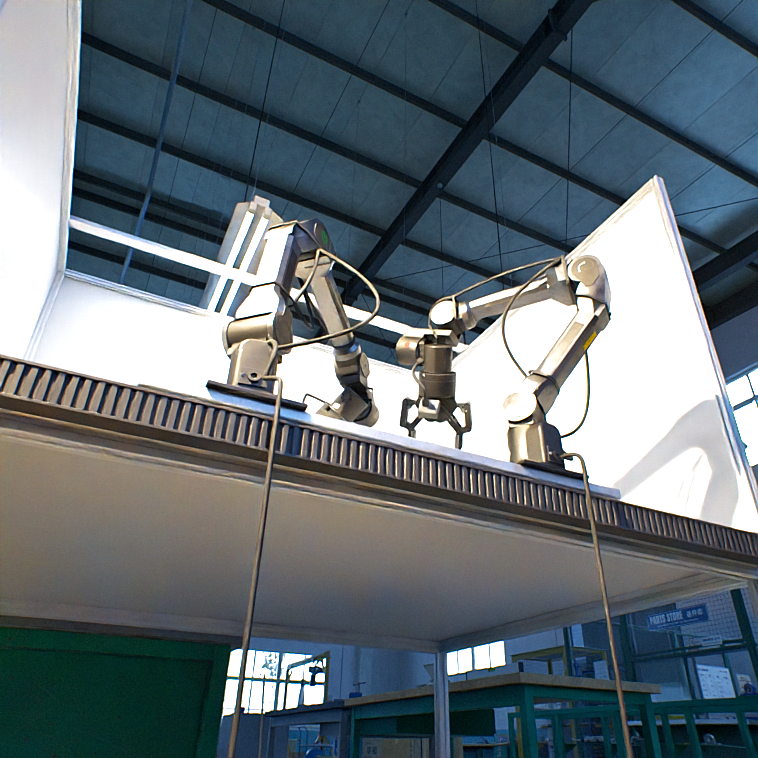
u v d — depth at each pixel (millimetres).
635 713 4936
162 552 1102
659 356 1442
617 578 1204
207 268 1917
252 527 974
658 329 1466
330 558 1123
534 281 1148
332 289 1127
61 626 1555
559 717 5008
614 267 1664
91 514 930
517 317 2036
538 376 1033
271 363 759
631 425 1467
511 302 1138
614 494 982
